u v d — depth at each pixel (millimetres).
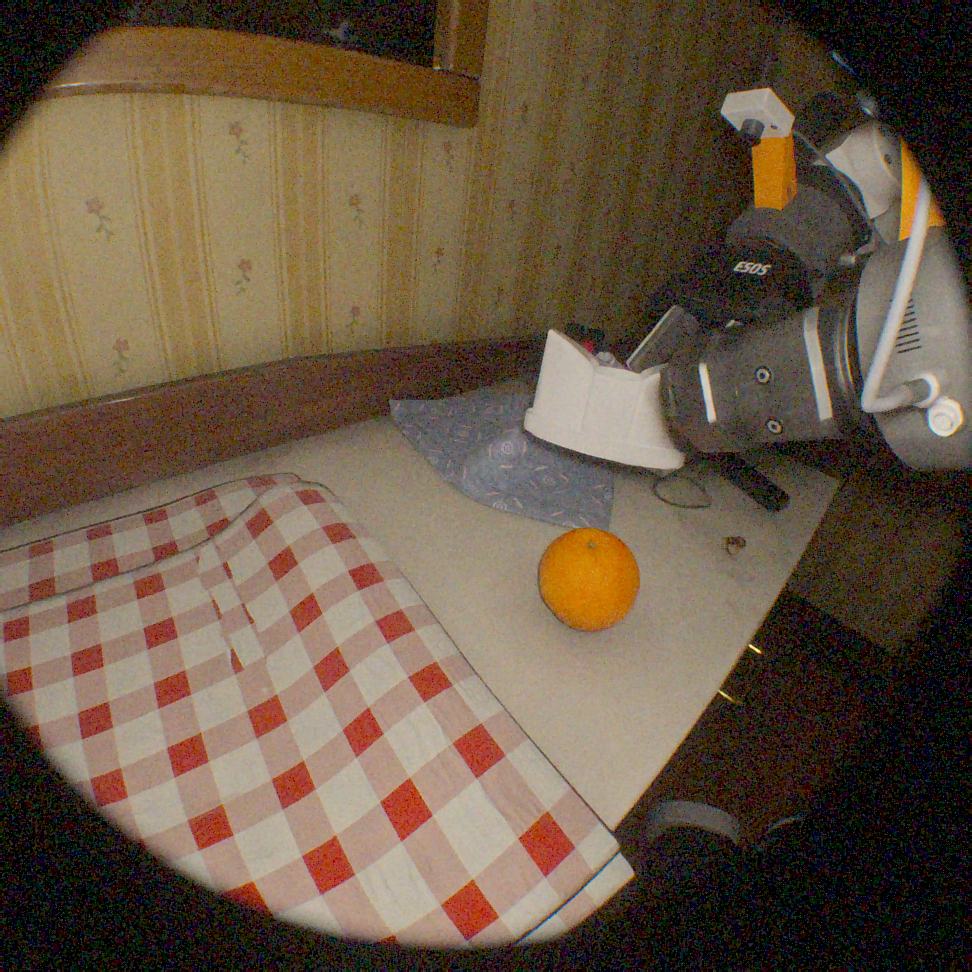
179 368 472
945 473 972
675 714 291
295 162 459
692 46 789
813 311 157
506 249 709
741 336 186
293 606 315
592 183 773
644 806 948
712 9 780
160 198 394
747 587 400
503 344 723
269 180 451
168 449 451
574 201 763
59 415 370
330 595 318
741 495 530
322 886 179
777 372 170
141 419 421
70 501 404
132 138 358
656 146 847
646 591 390
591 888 196
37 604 296
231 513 399
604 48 655
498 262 710
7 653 255
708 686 311
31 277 350
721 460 497
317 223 504
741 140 289
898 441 136
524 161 656
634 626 356
